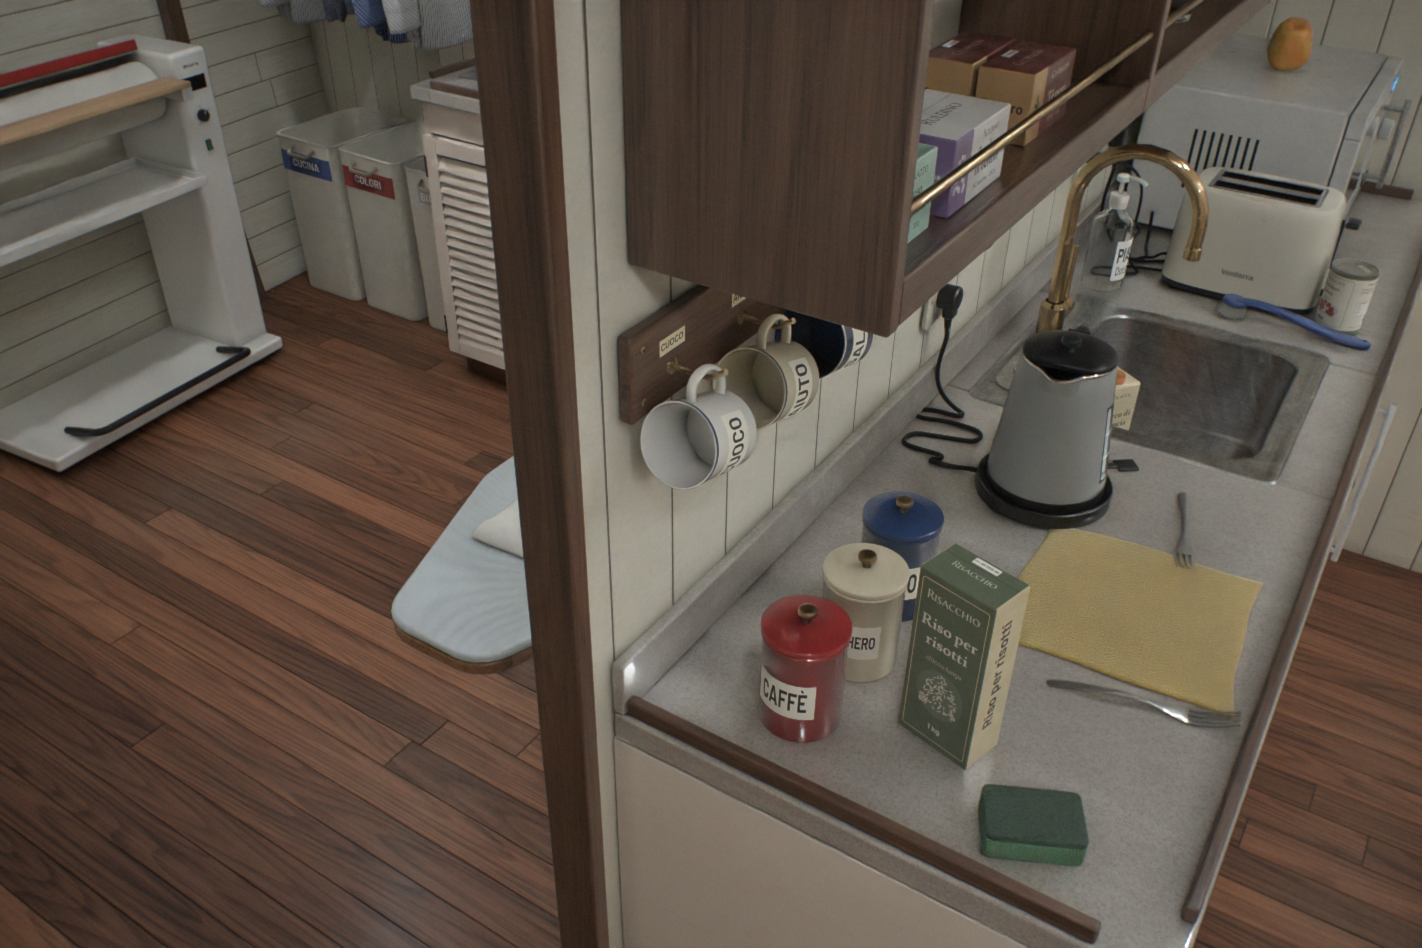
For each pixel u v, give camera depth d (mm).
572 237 953
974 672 1143
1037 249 2127
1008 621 1120
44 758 2417
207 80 3365
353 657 2674
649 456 1123
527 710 2543
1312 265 2029
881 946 1208
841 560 1286
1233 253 2082
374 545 3017
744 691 1302
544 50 846
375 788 2361
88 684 2594
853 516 1576
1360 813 2336
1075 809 1130
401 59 4060
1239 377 2017
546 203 904
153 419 3512
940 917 1134
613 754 1315
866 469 1670
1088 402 1478
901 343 1682
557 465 1043
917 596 1164
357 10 3348
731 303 1178
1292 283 2054
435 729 2495
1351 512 2167
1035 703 1292
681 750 1238
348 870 2199
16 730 2480
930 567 1141
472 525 1583
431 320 4003
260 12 4028
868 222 877
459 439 3439
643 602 1260
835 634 1188
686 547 1306
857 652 1289
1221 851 1107
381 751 2442
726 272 972
